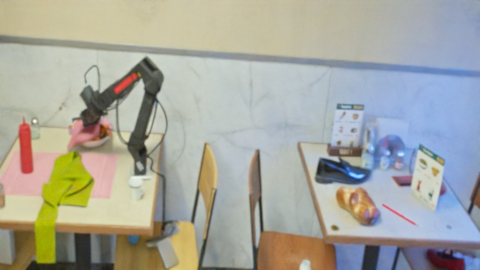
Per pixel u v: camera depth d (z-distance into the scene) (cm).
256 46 270.5
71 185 232.2
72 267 304.4
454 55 279.3
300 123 285.9
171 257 249.7
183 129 282.5
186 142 285.0
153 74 226.6
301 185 298.2
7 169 239.2
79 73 268.9
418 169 248.9
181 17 263.2
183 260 253.2
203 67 272.2
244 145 287.9
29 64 265.7
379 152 277.4
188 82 274.3
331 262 262.3
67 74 268.7
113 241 301.7
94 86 271.6
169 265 247.5
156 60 269.4
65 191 226.7
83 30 262.0
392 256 317.9
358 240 224.4
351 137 278.1
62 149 258.3
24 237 255.8
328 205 240.9
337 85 280.4
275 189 297.9
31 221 212.0
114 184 238.3
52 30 261.0
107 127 260.0
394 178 264.5
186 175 291.4
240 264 312.5
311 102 282.4
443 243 227.8
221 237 305.6
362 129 289.6
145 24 263.1
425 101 286.7
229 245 307.7
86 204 223.8
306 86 279.3
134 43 265.8
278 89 278.8
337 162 260.5
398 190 257.0
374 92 283.1
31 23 259.2
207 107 279.4
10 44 261.8
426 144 295.2
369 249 266.6
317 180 255.0
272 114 283.2
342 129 276.0
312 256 264.6
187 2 261.0
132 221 218.0
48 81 269.2
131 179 231.2
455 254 273.6
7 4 255.5
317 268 257.7
